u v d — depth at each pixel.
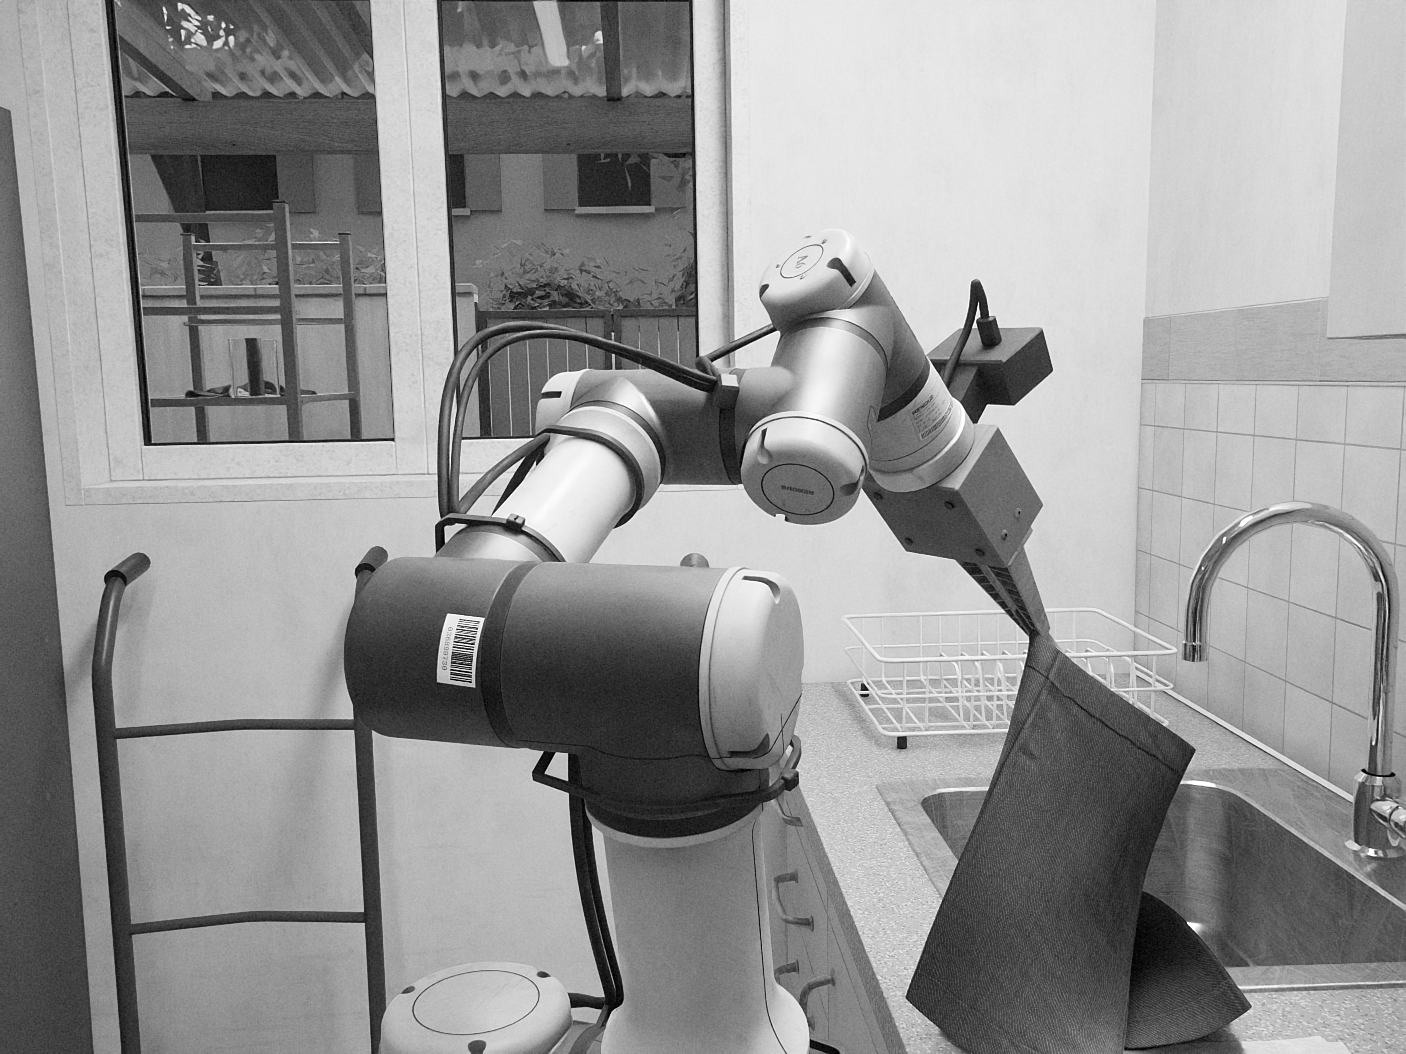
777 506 0.624
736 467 0.632
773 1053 0.502
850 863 1.237
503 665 0.451
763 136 1.861
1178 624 1.817
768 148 1.863
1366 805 1.228
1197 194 1.745
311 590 1.909
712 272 1.976
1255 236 1.588
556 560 0.525
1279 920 1.325
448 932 1.994
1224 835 1.438
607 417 0.618
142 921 1.961
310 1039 2.003
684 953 0.476
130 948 1.751
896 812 1.366
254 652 1.917
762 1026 0.501
